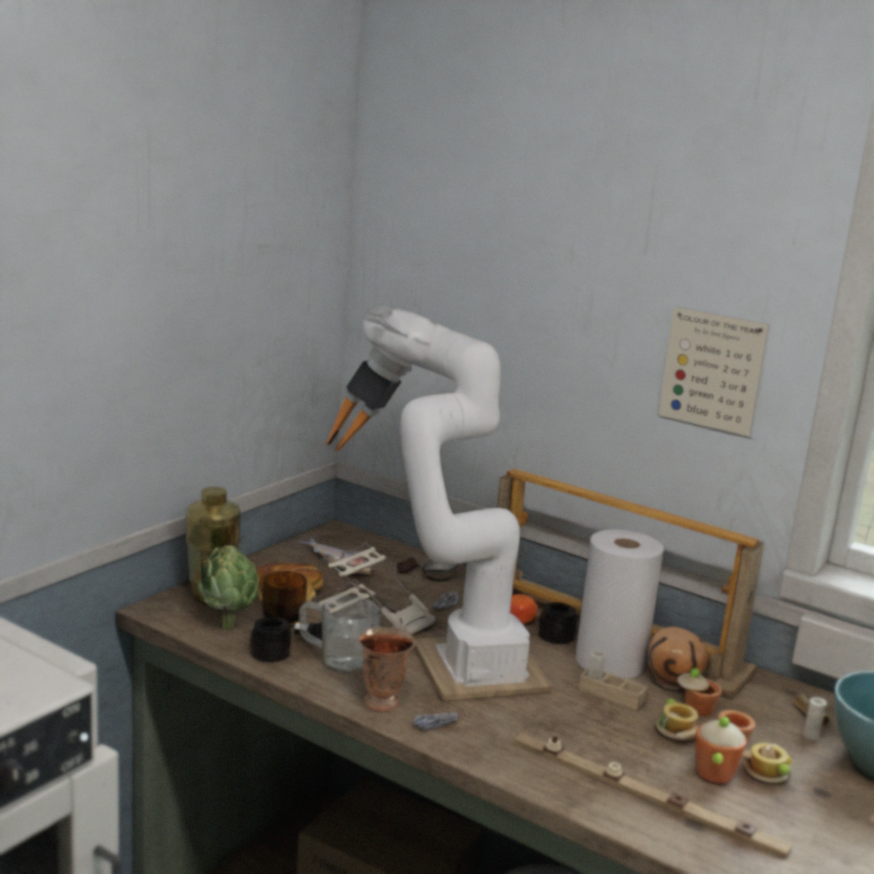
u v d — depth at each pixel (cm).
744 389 196.0
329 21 217.2
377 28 223.1
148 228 192.5
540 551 227.4
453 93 216.6
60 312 181.6
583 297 210.2
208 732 232.5
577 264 209.5
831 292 185.0
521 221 214.2
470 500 234.4
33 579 189.1
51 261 177.9
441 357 190.0
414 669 194.9
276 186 215.9
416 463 181.7
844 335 185.0
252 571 199.7
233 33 197.9
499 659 188.1
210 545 205.7
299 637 200.3
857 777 174.3
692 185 194.2
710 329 197.2
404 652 177.8
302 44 212.6
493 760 170.9
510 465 227.1
